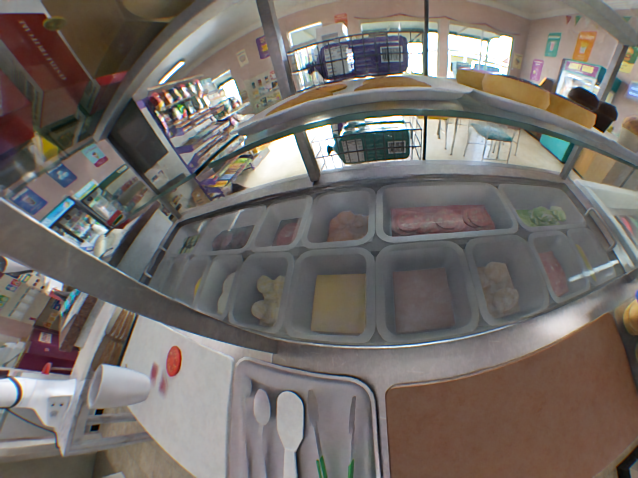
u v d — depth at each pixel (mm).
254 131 123
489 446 102
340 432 133
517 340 192
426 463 99
